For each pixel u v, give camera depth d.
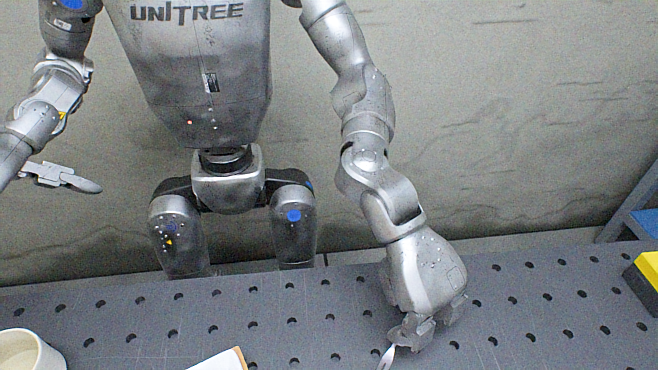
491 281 0.589
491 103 1.180
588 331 0.538
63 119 0.541
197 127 0.640
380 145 0.476
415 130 1.211
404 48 1.023
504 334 0.533
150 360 0.503
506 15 1.000
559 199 1.537
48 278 1.452
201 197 0.757
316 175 1.283
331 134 1.179
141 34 0.525
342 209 1.411
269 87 0.633
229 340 0.521
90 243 1.357
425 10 0.963
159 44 0.531
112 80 0.979
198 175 0.741
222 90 0.595
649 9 1.043
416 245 0.436
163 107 0.612
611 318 0.552
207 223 1.368
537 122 1.255
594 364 0.508
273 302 0.560
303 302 0.561
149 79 0.577
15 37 0.885
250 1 0.524
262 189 0.785
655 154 1.432
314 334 0.529
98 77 0.970
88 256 1.401
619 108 1.261
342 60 0.557
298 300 0.563
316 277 0.589
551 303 0.566
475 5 0.972
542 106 1.214
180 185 0.784
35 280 1.450
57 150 1.094
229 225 1.390
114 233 1.341
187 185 0.779
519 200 1.509
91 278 1.470
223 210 0.783
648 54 1.137
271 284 0.580
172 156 1.157
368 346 0.519
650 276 0.552
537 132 1.284
